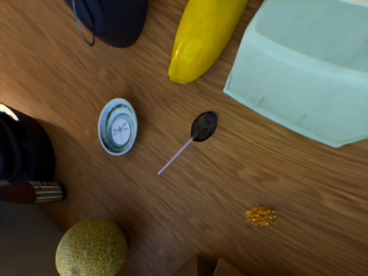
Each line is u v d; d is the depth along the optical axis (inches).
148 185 10.62
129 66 9.58
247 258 8.70
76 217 15.38
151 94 9.26
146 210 11.16
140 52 9.15
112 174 11.96
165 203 10.29
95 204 13.66
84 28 10.49
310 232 7.43
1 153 12.05
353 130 5.72
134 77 9.56
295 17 4.90
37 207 18.70
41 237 15.76
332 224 7.14
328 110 5.52
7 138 12.18
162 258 11.41
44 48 12.27
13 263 12.86
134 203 11.55
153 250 11.66
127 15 7.46
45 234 16.26
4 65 14.59
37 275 12.97
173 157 9.11
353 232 7.00
